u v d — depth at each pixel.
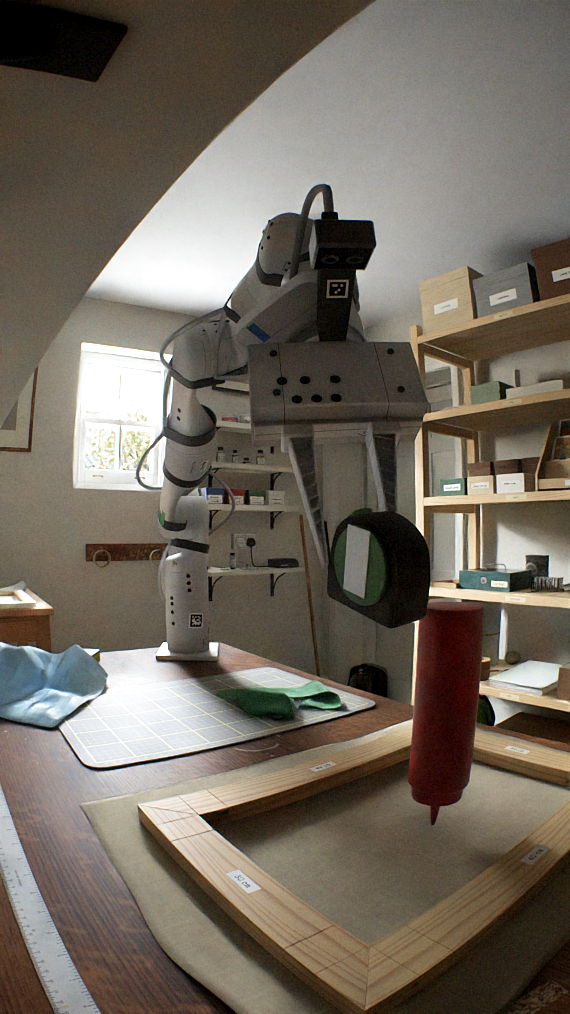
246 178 1.638
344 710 0.757
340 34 0.934
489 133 1.294
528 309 1.807
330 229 0.334
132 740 0.615
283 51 0.101
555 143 1.274
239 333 0.443
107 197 0.168
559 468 1.852
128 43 0.092
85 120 0.122
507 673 2.011
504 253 2.104
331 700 0.797
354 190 1.715
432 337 2.198
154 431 2.984
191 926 0.276
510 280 1.880
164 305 2.792
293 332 0.449
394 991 0.196
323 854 0.376
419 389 0.418
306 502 0.388
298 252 0.466
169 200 1.751
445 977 0.217
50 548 2.473
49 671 0.842
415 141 1.391
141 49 0.095
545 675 1.924
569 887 0.285
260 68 0.108
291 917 0.273
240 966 0.237
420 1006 0.194
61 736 0.607
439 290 2.178
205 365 0.786
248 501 3.053
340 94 1.185
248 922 0.271
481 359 2.486
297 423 0.418
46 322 0.288
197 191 1.706
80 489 2.576
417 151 1.446
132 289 2.546
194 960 0.239
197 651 1.089
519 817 0.408
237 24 0.090
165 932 0.266
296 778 0.497
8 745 0.551
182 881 0.331
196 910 0.295
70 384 2.542
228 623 3.071
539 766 0.482
